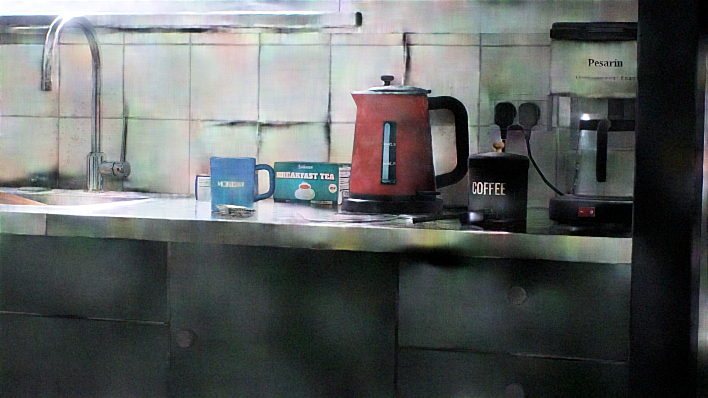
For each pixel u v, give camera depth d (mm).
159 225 2599
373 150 2788
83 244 2694
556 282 2414
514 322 2440
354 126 3131
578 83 2578
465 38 3044
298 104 3169
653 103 883
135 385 2673
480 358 2462
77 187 3352
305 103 3164
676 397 886
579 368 2408
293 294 2565
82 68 3334
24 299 2739
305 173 3034
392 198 2775
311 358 2560
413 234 2449
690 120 876
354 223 2537
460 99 3053
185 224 2583
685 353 883
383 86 2810
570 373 2414
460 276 2466
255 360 2594
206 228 2570
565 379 2417
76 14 3112
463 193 3060
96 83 3205
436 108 2844
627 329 2380
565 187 2773
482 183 2680
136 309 2665
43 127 3373
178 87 3259
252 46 3198
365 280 2521
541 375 2429
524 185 2694
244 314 2597
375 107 2792
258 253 2583
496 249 2404
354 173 2819
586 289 2399
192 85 3248
